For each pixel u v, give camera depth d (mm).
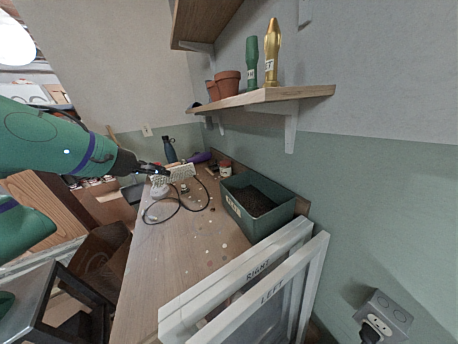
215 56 635
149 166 337
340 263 363
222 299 250
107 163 268
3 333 372
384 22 189
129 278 326
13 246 428
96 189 1519
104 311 724
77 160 226
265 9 342
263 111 286
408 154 204
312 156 345
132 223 1595
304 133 346
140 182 1160
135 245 411
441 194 188
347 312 389
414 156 199
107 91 886
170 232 443
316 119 309
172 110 1111
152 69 956
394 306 269
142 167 344
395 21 181
